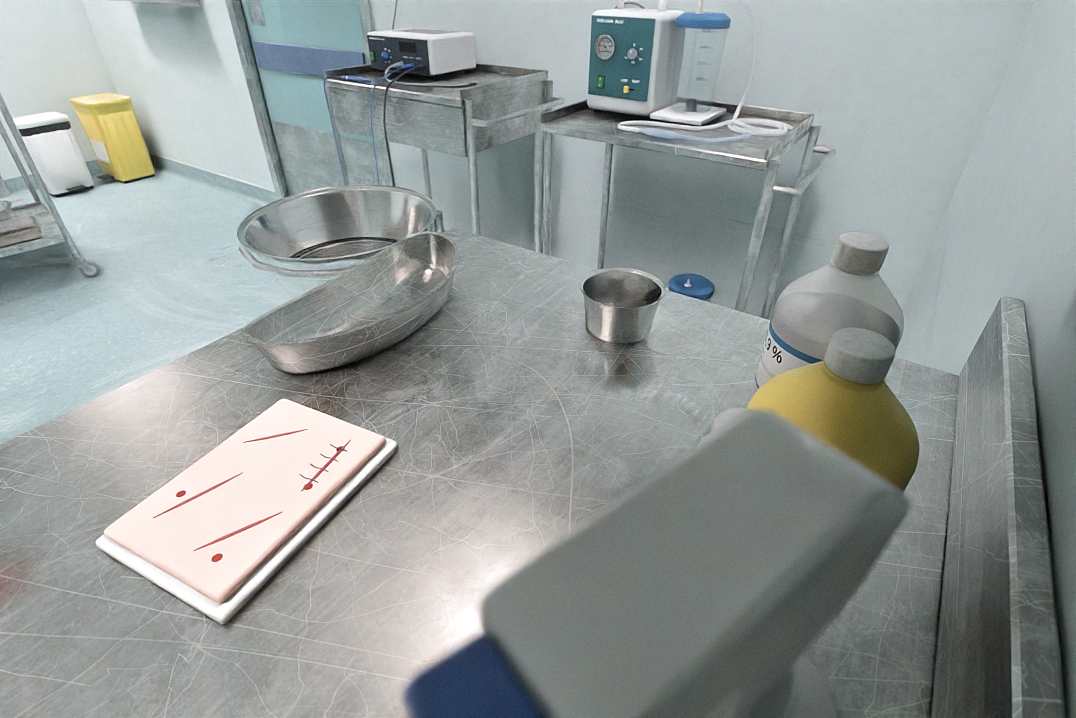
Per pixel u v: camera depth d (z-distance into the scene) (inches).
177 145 142.50
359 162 108.60
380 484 14.77
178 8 115.30
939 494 14.68
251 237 38.07
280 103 113.45
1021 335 15.31
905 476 11.52
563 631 2.56
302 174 120.66
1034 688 7.67
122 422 16.62
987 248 27.26
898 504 3.52
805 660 5.99
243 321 88.66
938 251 51.13
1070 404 11.36
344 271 34.21
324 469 14.33
